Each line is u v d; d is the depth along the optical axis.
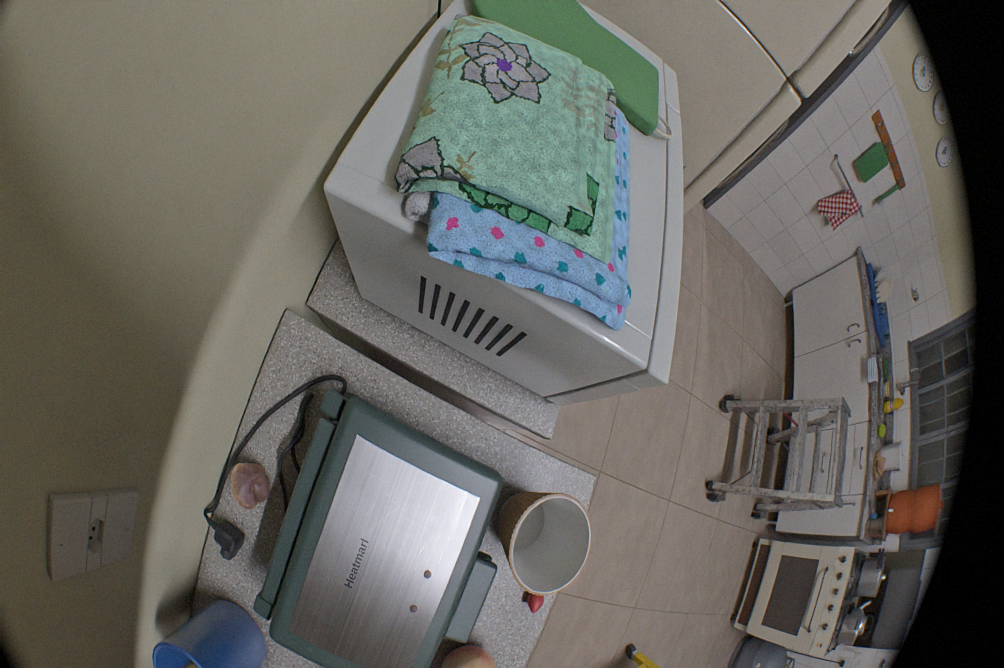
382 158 0.275
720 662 1.066
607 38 0.342
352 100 0.416
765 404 1.152
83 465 0.132
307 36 0.263
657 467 1.329
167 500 0.262
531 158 0.236
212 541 0.349
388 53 0.447
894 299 0.708
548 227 0.233
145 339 0.199
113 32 0.078
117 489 0.174
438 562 0.312
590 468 1.296
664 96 0.366
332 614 0.275
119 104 0.108
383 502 0.313
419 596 0.300
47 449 0.092
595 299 0.243
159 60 0.124
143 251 0.175
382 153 0.277
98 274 0.134
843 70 0.475
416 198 0.252
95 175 0.109
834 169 0.838
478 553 0.363
